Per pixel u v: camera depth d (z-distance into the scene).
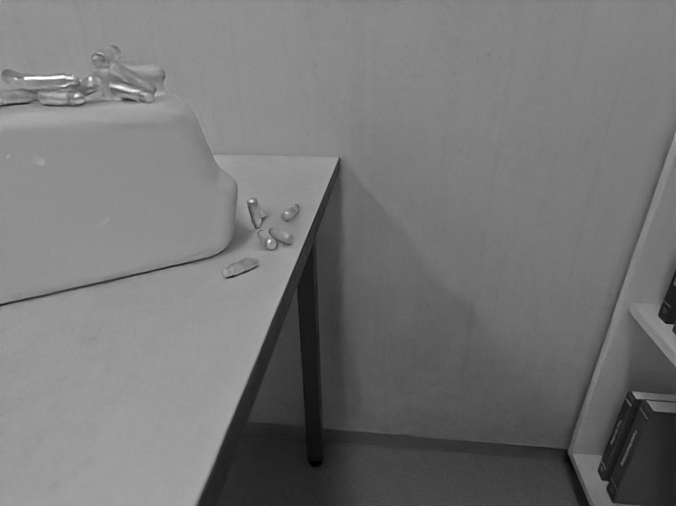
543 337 0.919
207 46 0.725
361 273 0.893
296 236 0.486
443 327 0.933
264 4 0.688
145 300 0.373
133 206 0.379
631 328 0.821
